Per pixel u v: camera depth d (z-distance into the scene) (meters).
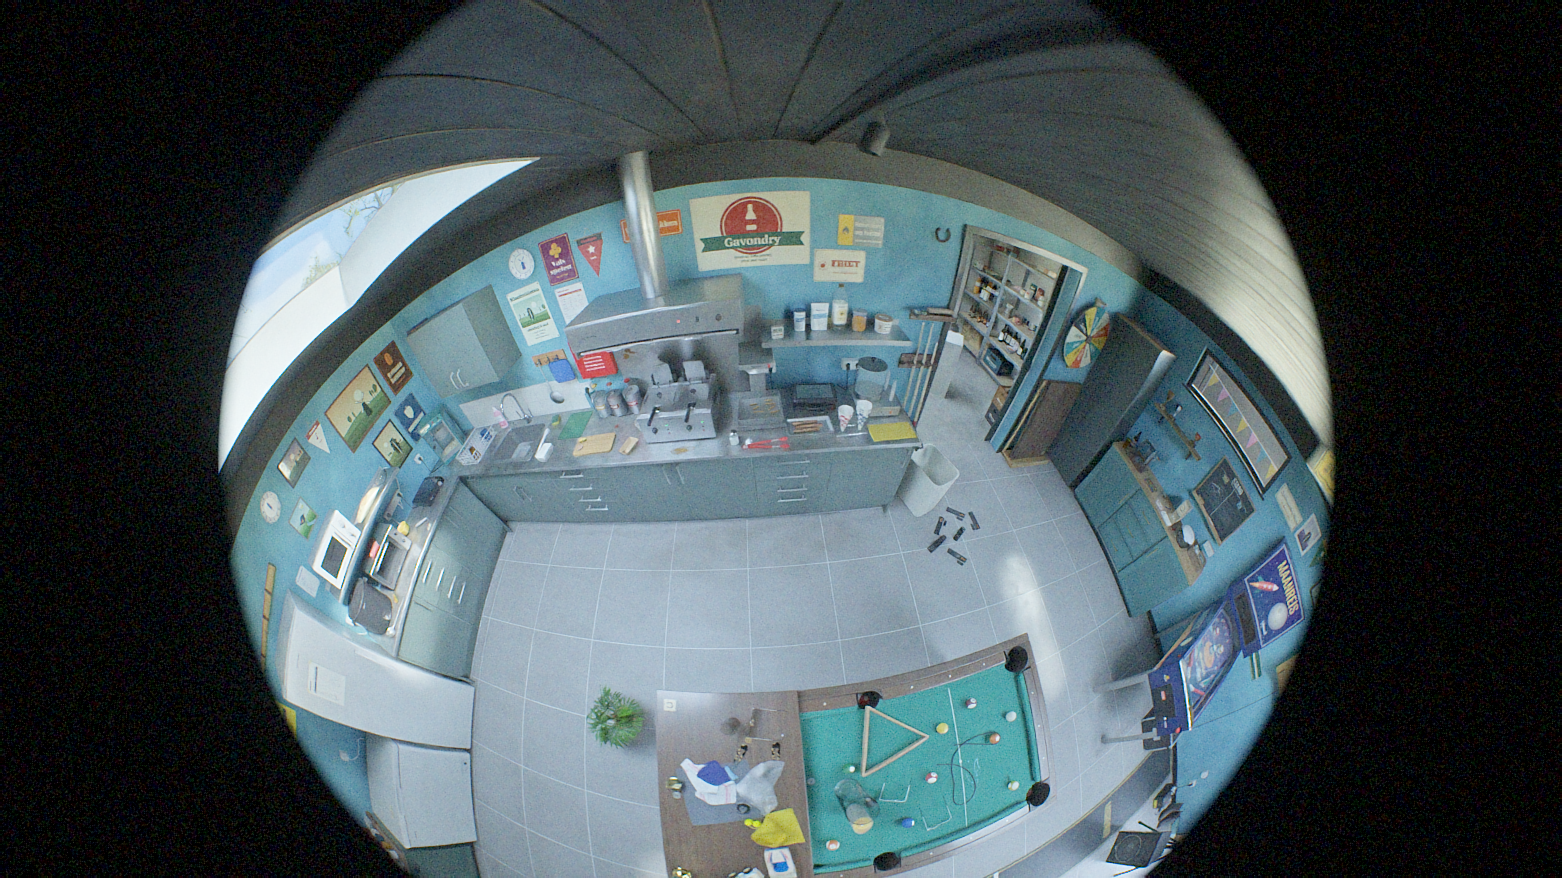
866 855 0.508
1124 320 1.477
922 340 1.949
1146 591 1.309
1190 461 1.113
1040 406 2.308
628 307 1.313
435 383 1.385
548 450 1.803
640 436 1.924
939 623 1.869
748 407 2.026
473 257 1.073
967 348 4.347
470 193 0.432
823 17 0.105
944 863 0.597
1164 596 1.083
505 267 1.240
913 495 2.401
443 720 0.823
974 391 3.688
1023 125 0.267
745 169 1.096
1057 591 1.853
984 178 1.034
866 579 2.151
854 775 0.797
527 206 0.985
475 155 0.228
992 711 0.884
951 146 0.674
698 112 0.493
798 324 1.732
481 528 1.969
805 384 2.040
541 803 0.830
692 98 0.382
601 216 1.194
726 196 1.227
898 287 1.661
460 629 1.433
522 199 0.931
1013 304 3.449
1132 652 1.232
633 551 2.329
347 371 0.734
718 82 0.313
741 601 2.073
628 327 1.303
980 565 2.131
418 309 1.165
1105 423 1.952
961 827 0.515
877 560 2.247
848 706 0.984
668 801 0.670
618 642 1.825
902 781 0.748
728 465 1.922
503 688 1.403
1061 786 0.727
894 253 1.496
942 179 1.090
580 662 1.686
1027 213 1.134
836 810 0.690
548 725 1.304
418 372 1.540
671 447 1.848
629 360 1.920
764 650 1.835
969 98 0.251
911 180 1.121
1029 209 1.110
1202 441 0.961
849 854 0.523
